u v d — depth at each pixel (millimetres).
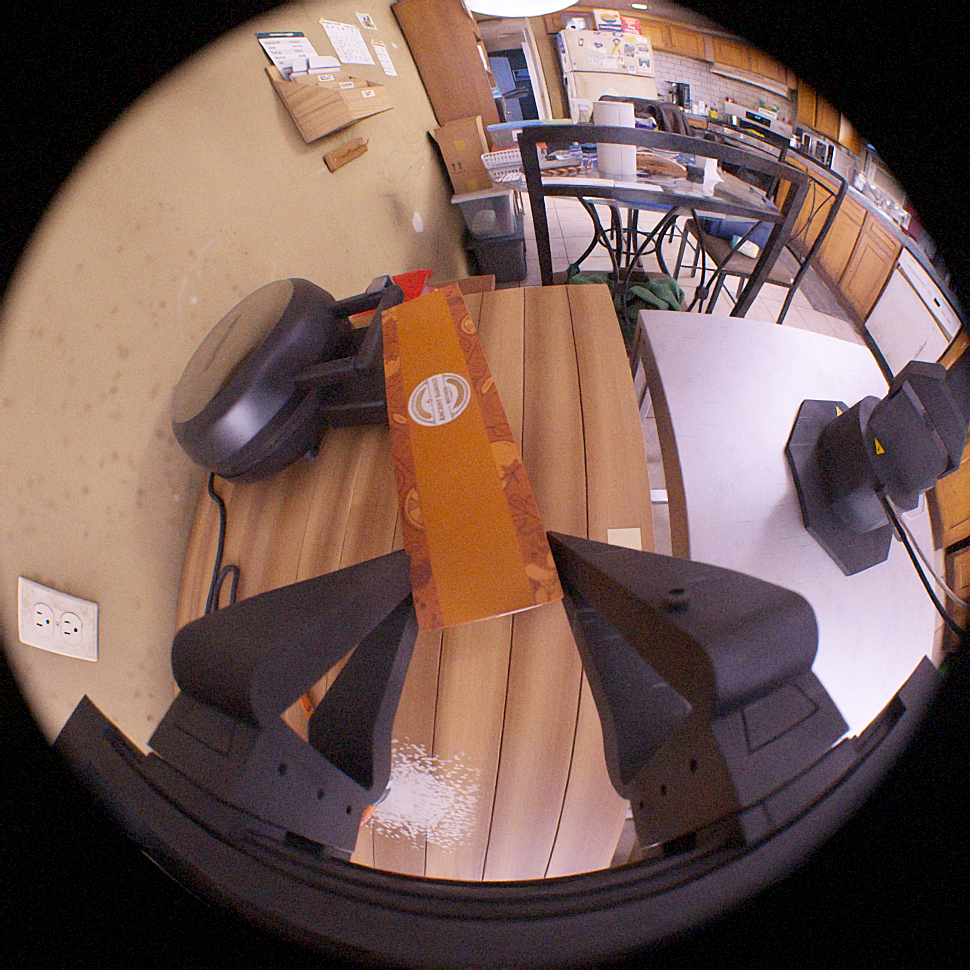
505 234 1392
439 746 159
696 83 875
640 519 191
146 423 232
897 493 108
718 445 255
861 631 132
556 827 117
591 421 226
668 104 682
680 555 254
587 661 64
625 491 200
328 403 233
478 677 175
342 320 249
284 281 227
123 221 115
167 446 265
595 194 307
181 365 273
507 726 158
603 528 195
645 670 55
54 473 110
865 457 137
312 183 419
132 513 213
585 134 218
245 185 276
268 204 339
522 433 237
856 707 95
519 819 125
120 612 174
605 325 260
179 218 196
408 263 887
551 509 208
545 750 146
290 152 329
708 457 254
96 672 112
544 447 226
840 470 172
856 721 85
